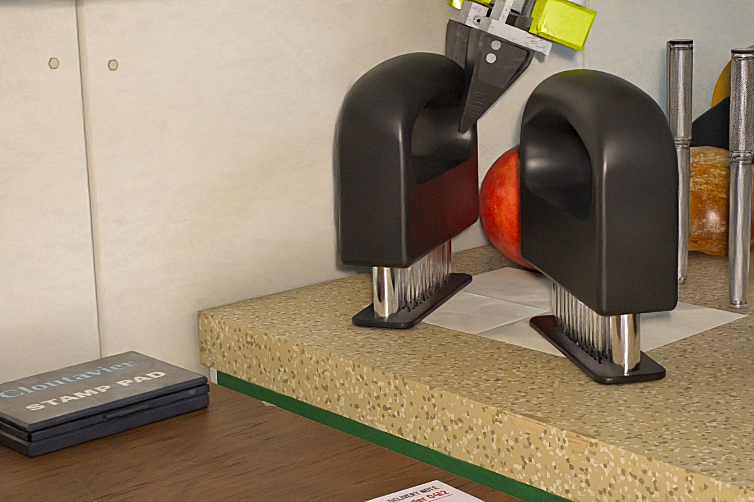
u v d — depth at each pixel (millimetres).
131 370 830
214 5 913
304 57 960
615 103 750
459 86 924
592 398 753
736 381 772
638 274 755
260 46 938
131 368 833
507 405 747
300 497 696
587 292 769
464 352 833
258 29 935
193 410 814
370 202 860
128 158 892
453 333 868
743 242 889
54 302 876
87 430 772
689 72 927
